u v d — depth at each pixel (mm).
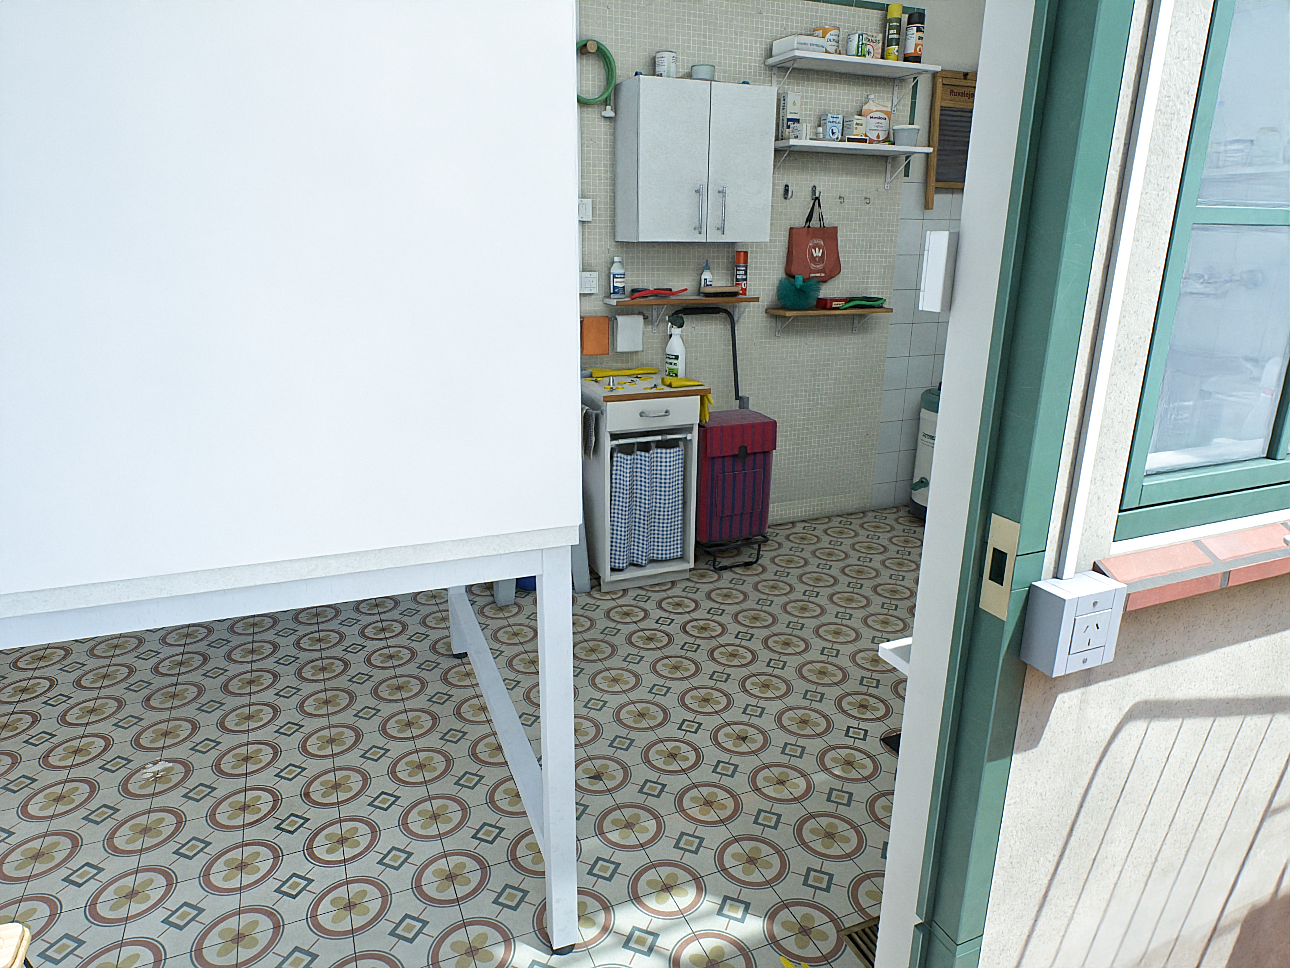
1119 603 734
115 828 1838
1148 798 913
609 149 3027
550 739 1385
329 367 1083
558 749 1396
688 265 3275
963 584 765
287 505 1112
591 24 2884
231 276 1014
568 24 1074
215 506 1080
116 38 910
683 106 2854
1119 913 956
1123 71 620
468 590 3068
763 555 3427
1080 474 713
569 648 1350
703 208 2985
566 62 1086
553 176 1120
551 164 1114
